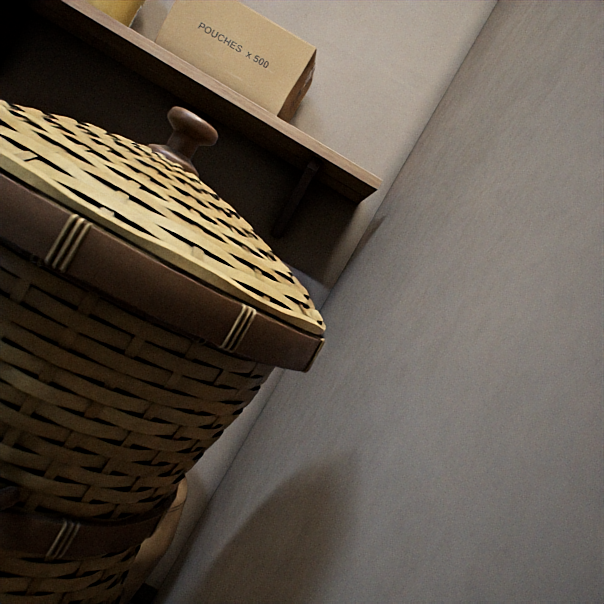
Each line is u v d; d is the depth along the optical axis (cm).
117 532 37.6
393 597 34.1
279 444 95.8
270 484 85.1
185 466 41.2
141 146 41.1
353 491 50.3
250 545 75.9
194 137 43.9
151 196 32.4
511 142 63.2
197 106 136.7
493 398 35.8
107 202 28.9
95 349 31.2
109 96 139.0
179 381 34.4
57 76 138.1
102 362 31.4
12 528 32.9
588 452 25.2
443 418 41.1
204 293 30.4
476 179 68.7
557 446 27.4
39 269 29.8
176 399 34.6
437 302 57.0
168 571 143.5
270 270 36.4
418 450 42.1
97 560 38.4
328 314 124.9
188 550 130.6
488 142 73.1
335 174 125.0
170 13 116.6
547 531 24.9
